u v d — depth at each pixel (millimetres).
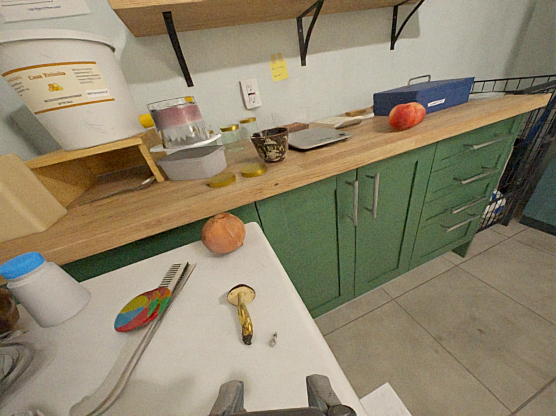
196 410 184
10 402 216
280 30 817
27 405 211
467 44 1161
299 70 908
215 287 300
